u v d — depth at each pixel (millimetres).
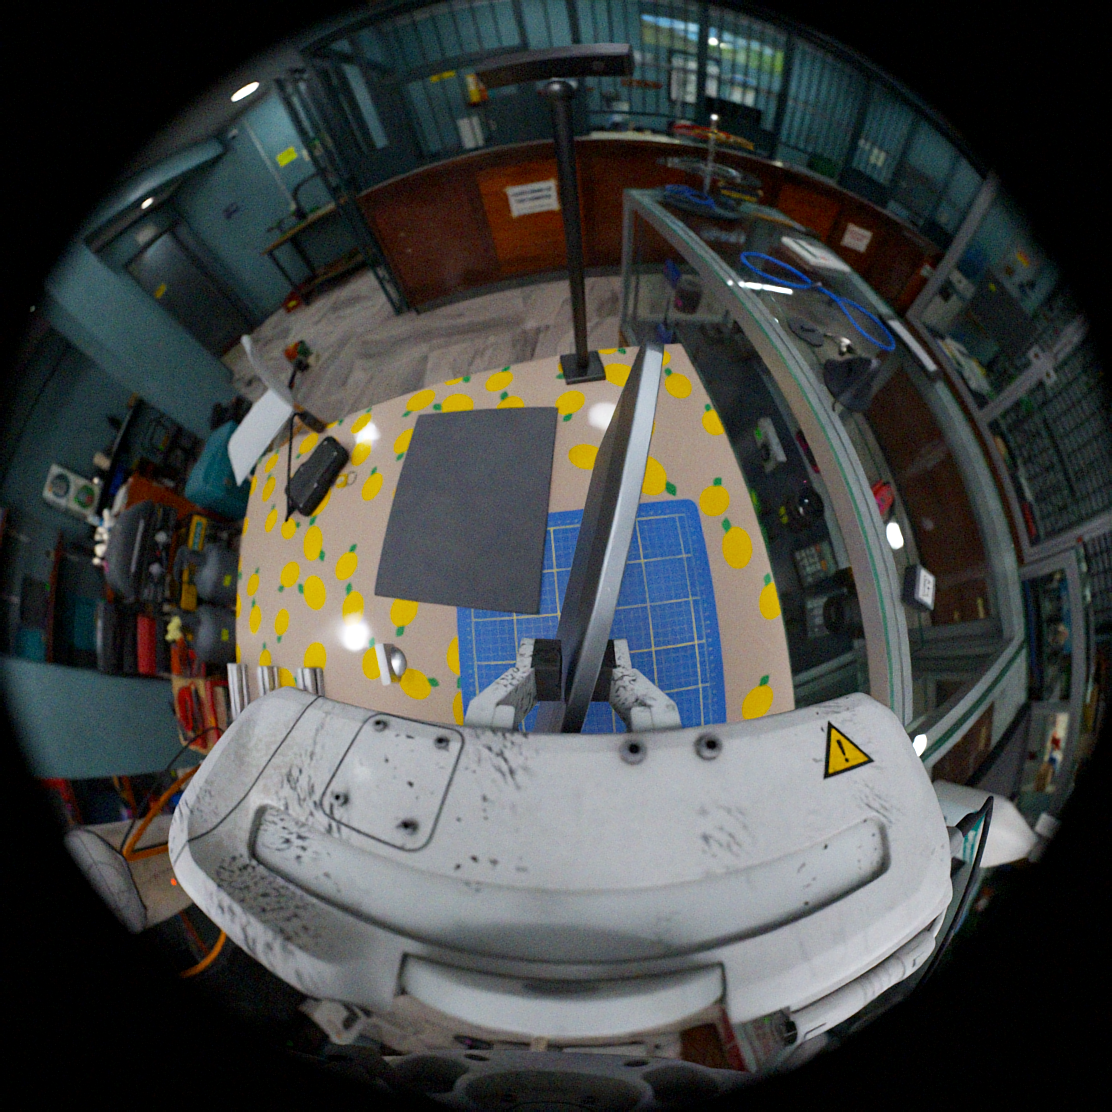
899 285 1177
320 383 1745
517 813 51
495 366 1546
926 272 881
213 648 923
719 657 326
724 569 354
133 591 664
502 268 1572
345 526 423
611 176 1000
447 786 55
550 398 443
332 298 2197
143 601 711
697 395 423
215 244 1157
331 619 386
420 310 1771
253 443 1062
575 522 385
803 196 849
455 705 342
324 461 427
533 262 1560
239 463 1033
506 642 355
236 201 878
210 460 1122
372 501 428
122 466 1077
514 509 391
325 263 2222
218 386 1458
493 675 346
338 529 423
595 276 1727
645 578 359
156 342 748
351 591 394
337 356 1810
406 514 406
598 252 1521
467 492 405
